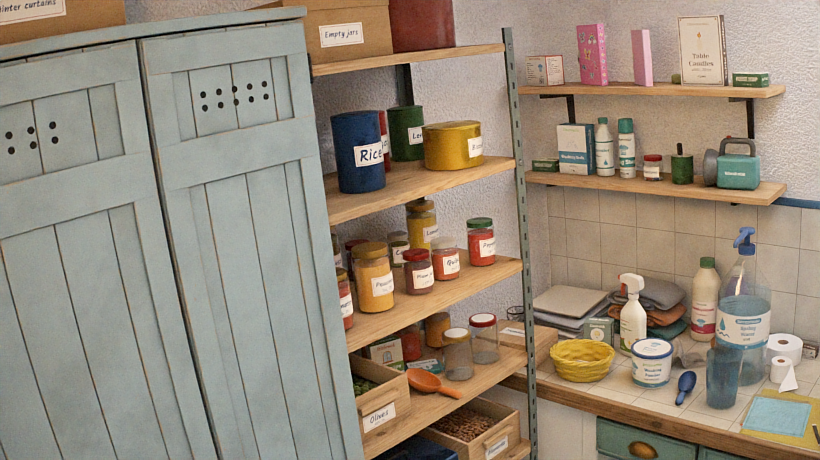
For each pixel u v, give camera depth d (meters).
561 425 2.111
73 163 0.983
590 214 2.533
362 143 1.600
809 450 1.485
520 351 2.034
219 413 1.204
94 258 1.024
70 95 0.965
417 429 1.705
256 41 1.173
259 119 1.205
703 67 1.930
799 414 1.641
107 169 1.017
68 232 0.989
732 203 1.927
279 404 1.302
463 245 2.394
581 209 2.556
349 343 1.522
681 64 1.979
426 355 2.086
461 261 1.991
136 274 1.077
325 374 1.372
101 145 1.011
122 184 1.038
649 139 2.288
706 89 1.862
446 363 2.018
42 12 1.002
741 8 1.915
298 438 1.341
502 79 2.440
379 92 2.059
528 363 1.994
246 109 1.185
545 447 2.183
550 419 2.138
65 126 0.966
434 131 1.772
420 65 2.161
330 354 1.368
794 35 1.813
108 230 1.036
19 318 0.944
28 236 0.944
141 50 1.036
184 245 1.127
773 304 2.072
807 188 1.910
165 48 1.058
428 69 2.187
